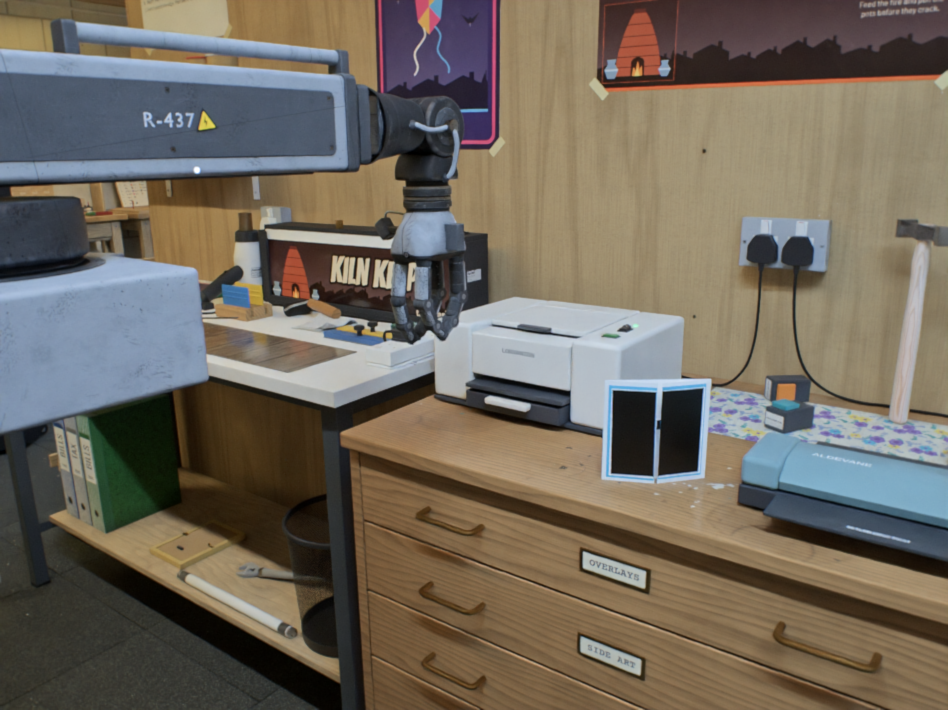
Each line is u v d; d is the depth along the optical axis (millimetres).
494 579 1107
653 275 1521
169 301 552
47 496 2967
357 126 766
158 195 2478
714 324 1468
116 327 525
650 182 1483
